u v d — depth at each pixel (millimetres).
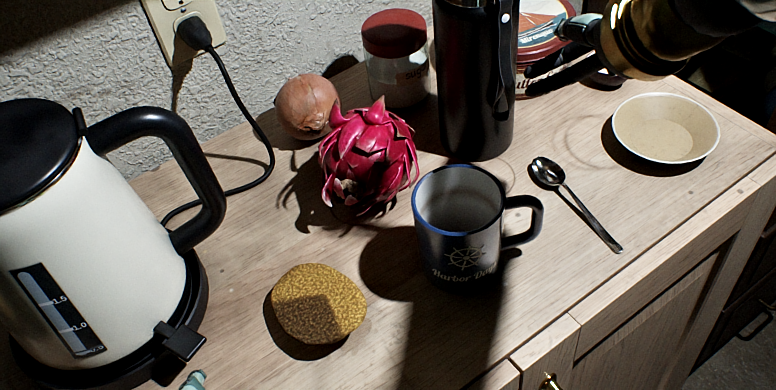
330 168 656
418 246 607
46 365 570
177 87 741
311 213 701
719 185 677
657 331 779
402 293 626
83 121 492
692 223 651
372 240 670
